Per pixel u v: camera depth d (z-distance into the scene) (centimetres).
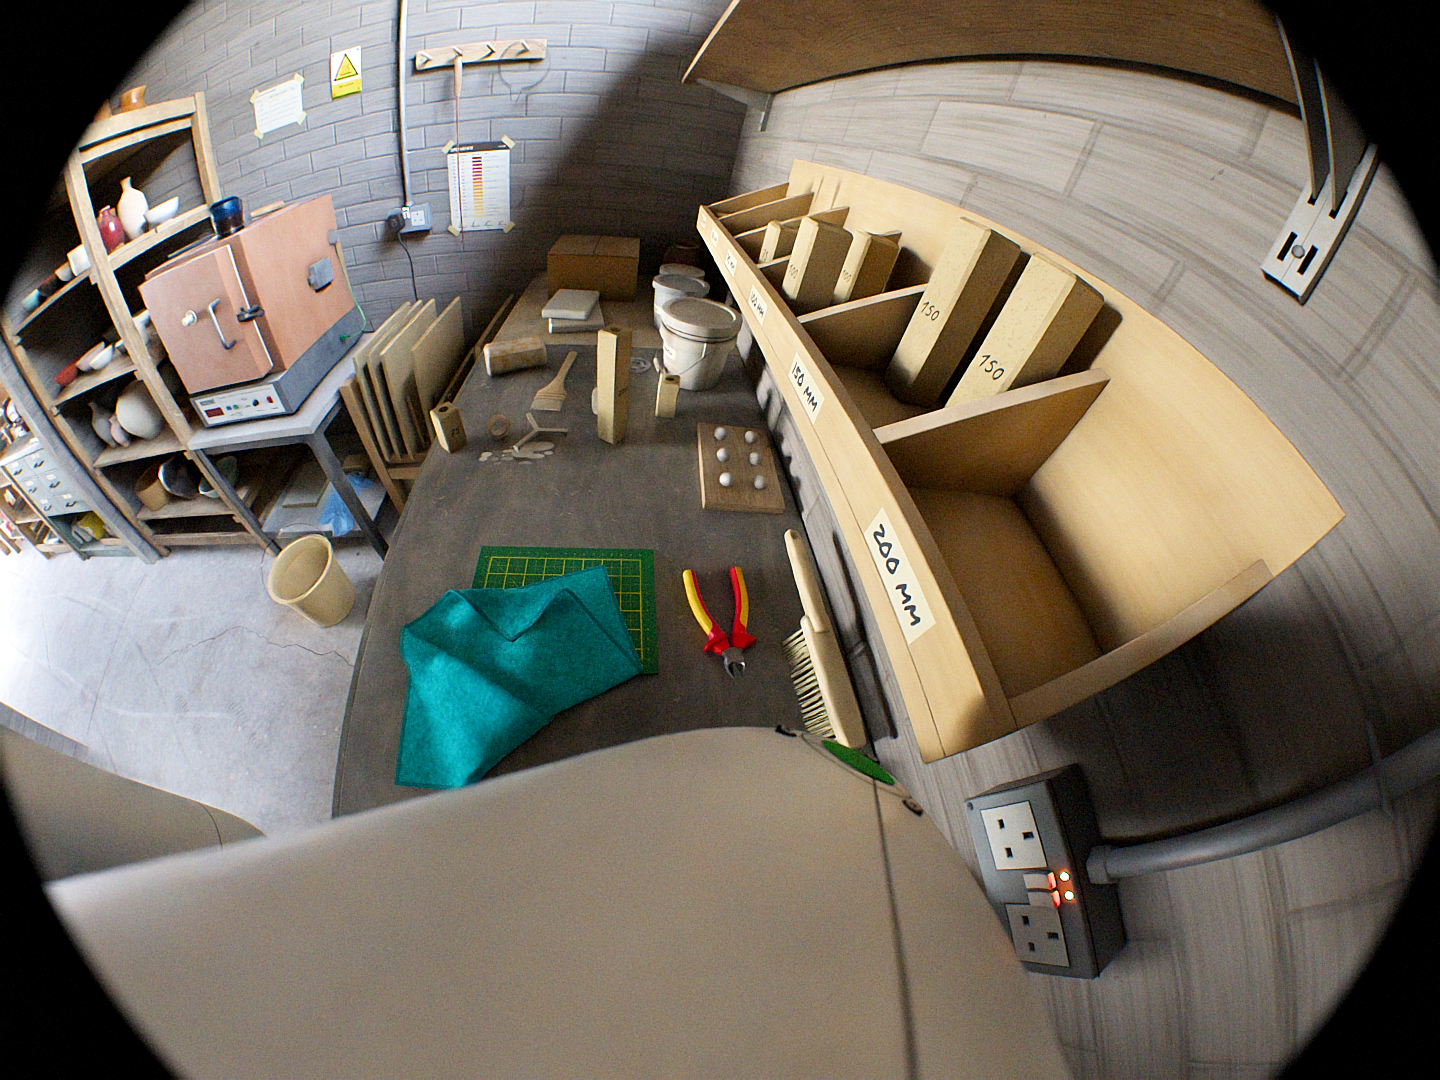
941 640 14.3
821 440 23.8
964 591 19.1
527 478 58.7
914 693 15.7
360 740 31.6
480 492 55.2
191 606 89.1
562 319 88.2
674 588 52.8
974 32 14.0
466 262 106.9
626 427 70.5
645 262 123.5
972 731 12.4
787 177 63.4
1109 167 13.4
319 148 55.0
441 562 47.1
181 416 59.8
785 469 72.0
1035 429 20.4
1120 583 17.9
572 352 82.1
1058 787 18.7
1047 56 12.7
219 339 51.3
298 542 101.7
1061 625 19.3
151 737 54.1
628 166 95.3
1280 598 9.0
